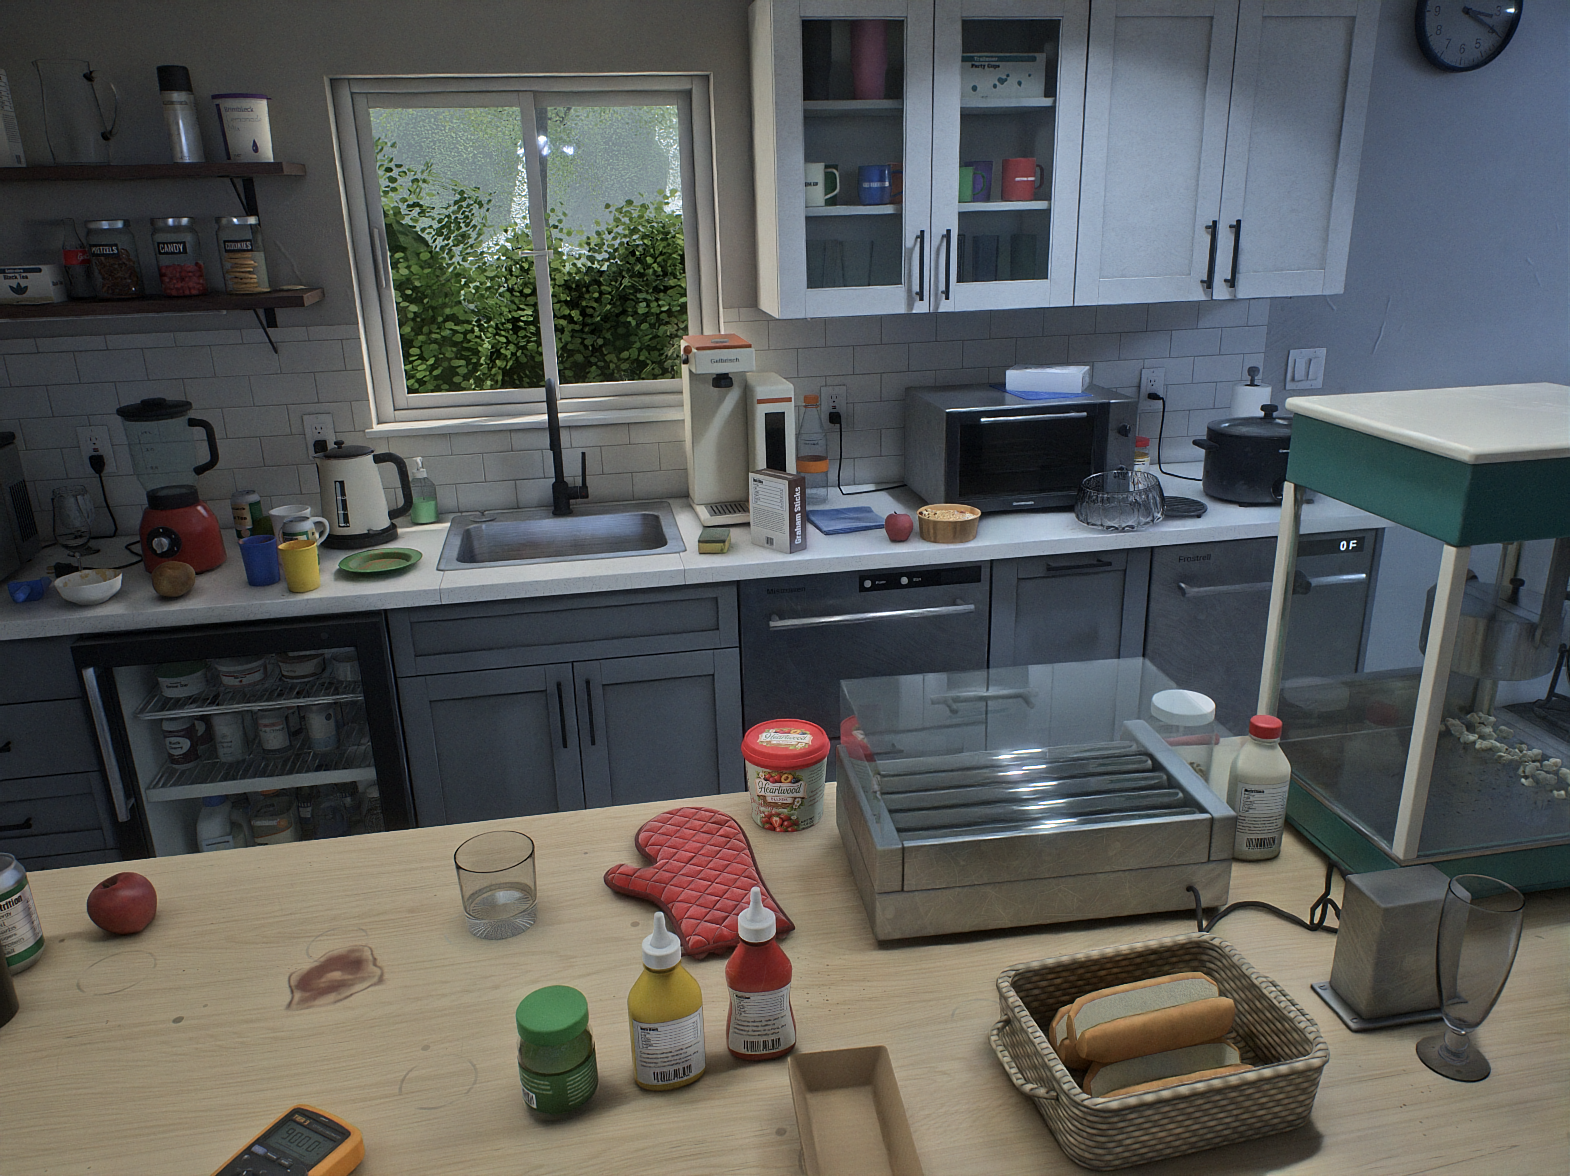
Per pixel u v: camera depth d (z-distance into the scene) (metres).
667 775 2.744
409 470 2.989
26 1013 1.192
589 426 3.037
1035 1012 1.118
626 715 2.675
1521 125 3.249
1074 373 2.903
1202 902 1.288
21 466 2.675
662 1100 1.056
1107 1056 1.005
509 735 2.638
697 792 2.773
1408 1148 0.983
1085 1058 1.053
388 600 2.450
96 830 2.526
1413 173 3.236
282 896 1.381
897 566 2.638
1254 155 2.808
